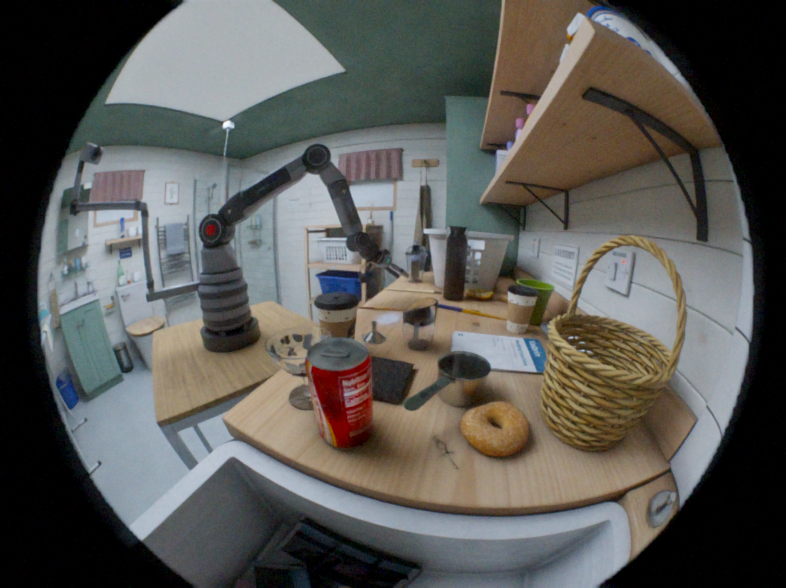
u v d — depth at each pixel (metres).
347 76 1.160
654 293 0.230
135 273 1.345
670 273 0.124
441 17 0.580
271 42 0.673
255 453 0.209
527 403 0.290
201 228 0.485
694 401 0.091
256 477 0.193
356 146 2.205
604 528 0.080
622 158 0.237
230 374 0.450
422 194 2.166
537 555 0.120
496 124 0.805
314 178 2.416
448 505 0.156
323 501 0.167
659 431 0.135
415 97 1.477
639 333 0.219
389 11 0.557
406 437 0.246
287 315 0.849
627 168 0.263
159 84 0.520
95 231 0.826
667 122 0.081
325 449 0.219
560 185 0.541
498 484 0.170
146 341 1.216
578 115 0.182
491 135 0.935
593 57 0.075
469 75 1.086
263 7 0.368
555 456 0.187
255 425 0.234
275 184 0.544
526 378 0.352
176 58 0.401
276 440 0.219
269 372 0.486
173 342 0.529
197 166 1.950
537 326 0.573
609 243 0.213
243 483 0.199
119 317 1.217
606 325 0.273
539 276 0.878
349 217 0.642
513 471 0.182
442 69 1.062
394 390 0.318
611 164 0.281
